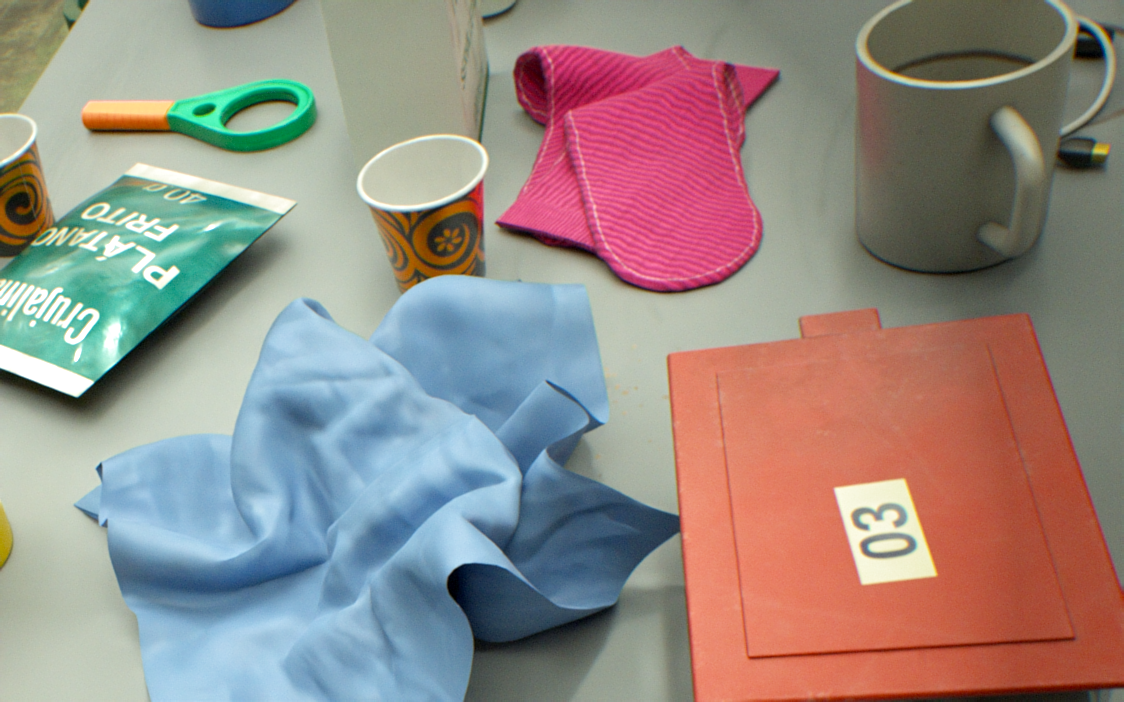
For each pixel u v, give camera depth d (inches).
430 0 29.25
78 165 37.12
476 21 33.33
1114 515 22.23
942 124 24.59
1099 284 25.52
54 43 111.33
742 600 19.66
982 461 20.21
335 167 34.08
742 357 22.84
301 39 38.62
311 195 33.55
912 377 21.59
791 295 27.29
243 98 36.63
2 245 34.72
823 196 28.98
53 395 30.92
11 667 25.89
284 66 37.88
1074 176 27.54
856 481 20.53
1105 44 29.02
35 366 30.27
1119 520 22.15
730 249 28.25
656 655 22.61
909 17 26.25
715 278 27.93
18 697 25.37
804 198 29.08
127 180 33.99
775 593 19.60
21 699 25.32
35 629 26.38
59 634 26.14
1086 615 18.26
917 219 26.04
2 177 33.33
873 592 19.21
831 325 22.88
